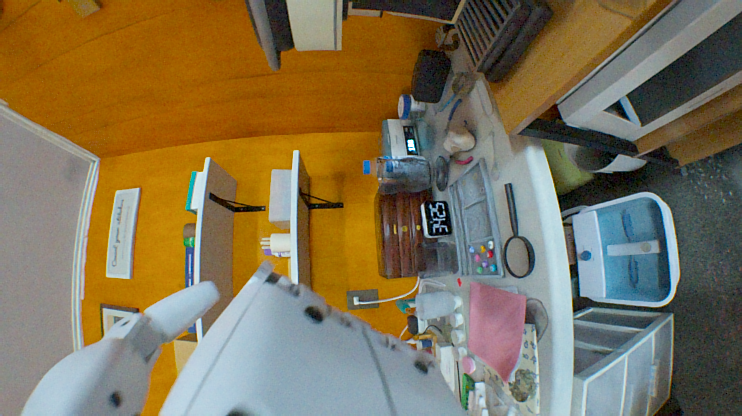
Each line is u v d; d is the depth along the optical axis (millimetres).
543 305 262
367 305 788
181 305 61
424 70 488
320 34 183
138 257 682
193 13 329
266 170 852
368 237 850
